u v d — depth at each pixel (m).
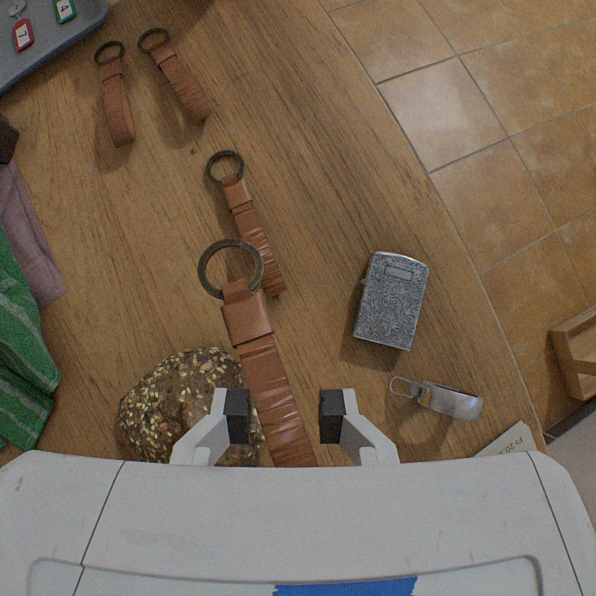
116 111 0.294
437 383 0.306
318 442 0.309
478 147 1.086
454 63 1.096
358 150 0.317
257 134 0.318
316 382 0.311
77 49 0.323
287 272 0.314
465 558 0.093
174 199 0.316
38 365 0.277
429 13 1.103
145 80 0.321
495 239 1.076
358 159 0.317
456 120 1.089
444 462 0.123
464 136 1.087
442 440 0.309
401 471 0.120
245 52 0.321
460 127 1.088
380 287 0.297
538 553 0.092
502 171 1.083
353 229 0.315
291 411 0.158
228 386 0.291
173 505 0.107
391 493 0.113
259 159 0.317
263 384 0.164
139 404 0.276
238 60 0.320
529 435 0.304
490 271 1.073
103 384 0.312
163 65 0.306
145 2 0.324
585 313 1.025
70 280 0.315
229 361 0.297
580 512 0.101
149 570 0.089
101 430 0.310
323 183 0.316
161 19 0.323
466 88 1.093
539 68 1.095
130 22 0.323
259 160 0.317
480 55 1.097
